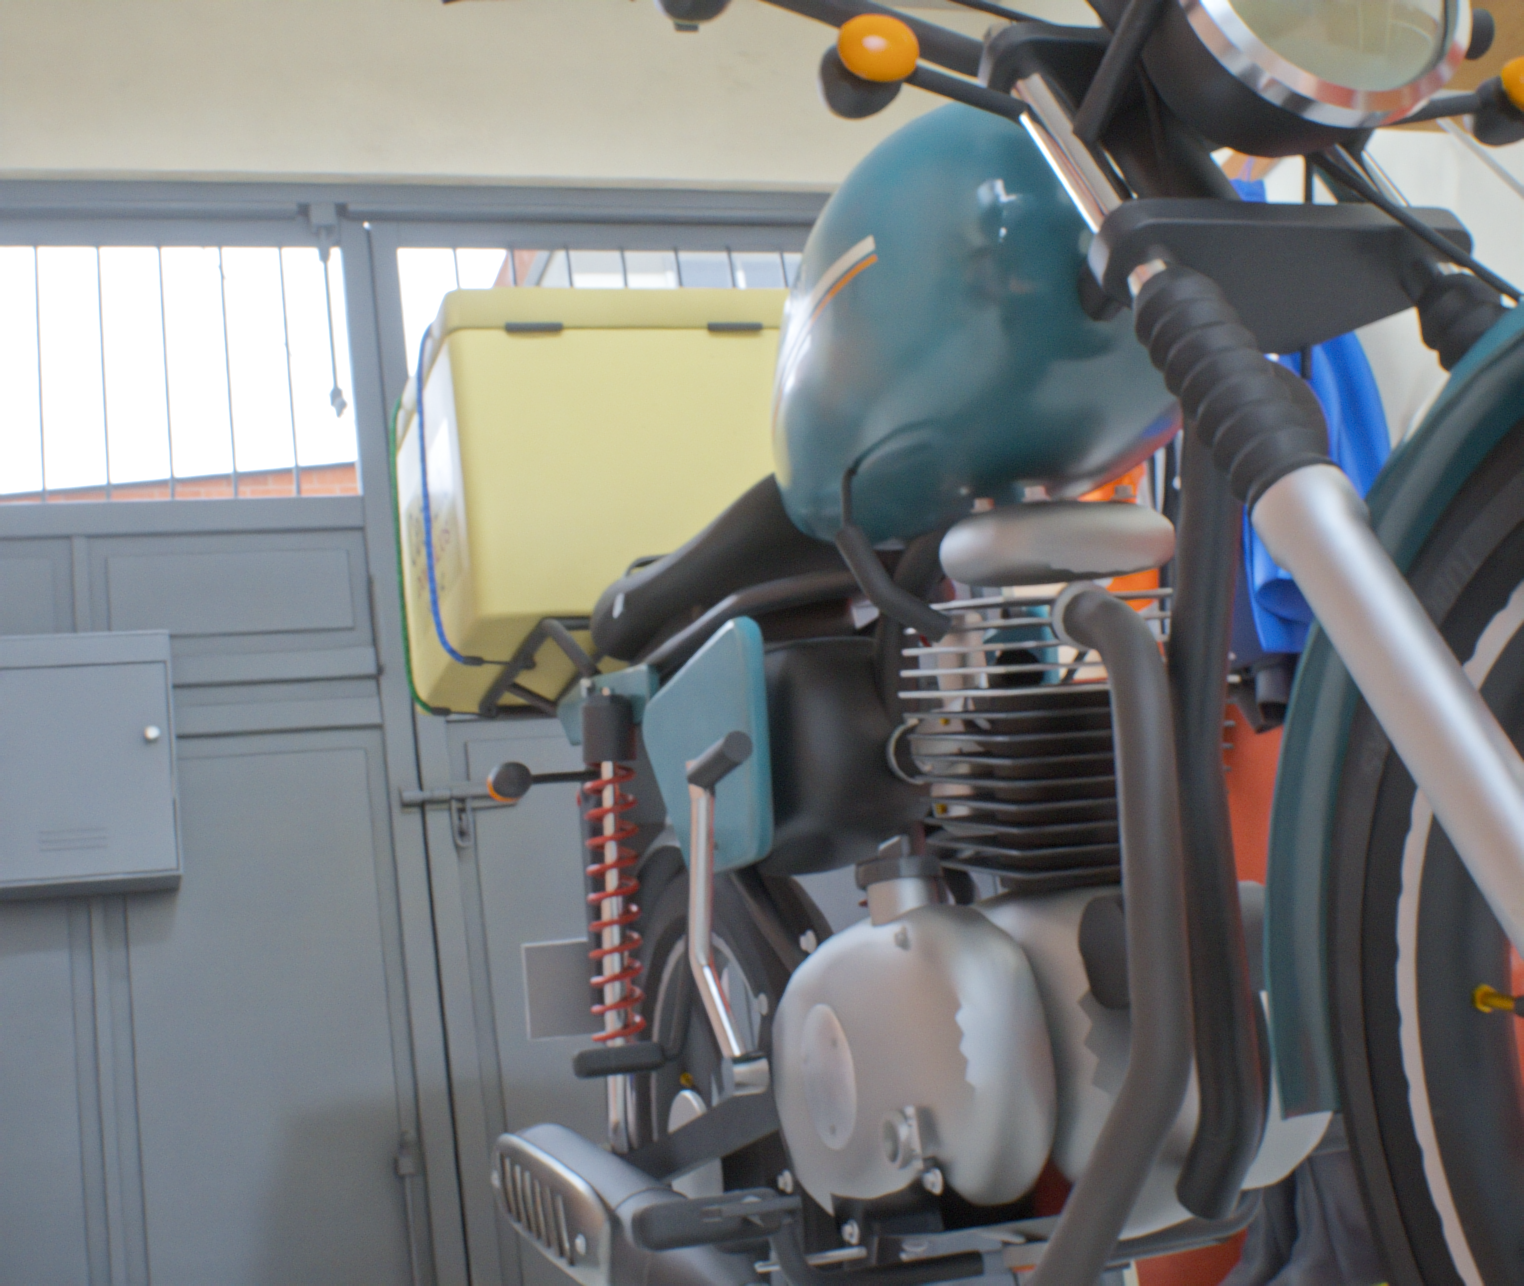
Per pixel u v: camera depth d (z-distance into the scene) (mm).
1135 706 1053
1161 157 1014
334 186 3551
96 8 3494
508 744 3362
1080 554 1176
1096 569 1180
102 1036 3040
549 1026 2198
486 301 2061
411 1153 3119
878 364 1193
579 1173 1669
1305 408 1085
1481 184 2661
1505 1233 841
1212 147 1136
